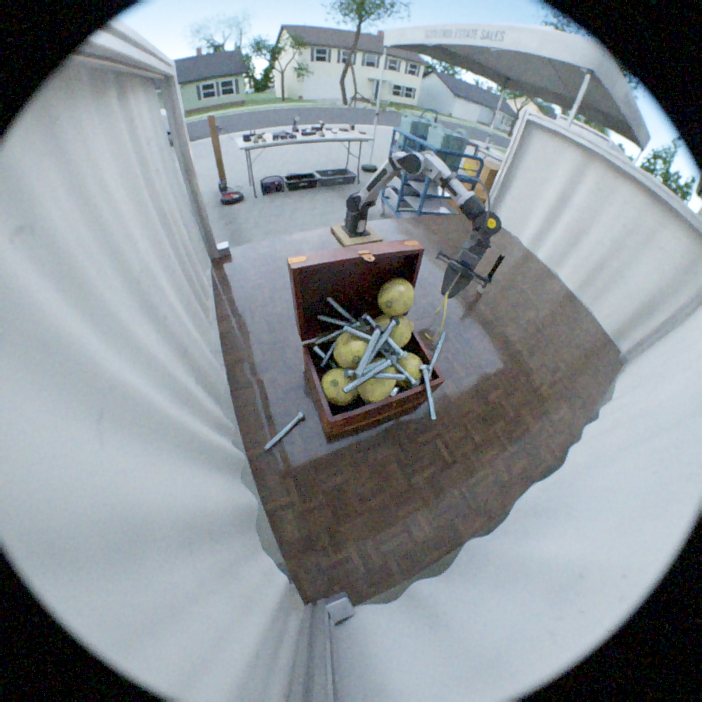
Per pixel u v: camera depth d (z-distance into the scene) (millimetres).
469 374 604
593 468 309
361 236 886
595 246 718
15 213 65
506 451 491
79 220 136
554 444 498
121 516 99
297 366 585
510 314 747
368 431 510
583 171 636
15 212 64
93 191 148
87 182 137
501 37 981
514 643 109
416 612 253
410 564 359
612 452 322
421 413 539
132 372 195
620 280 663
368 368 421
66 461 78
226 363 574
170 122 400
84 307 138
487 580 251
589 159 586
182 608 107
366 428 514
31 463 55
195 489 216
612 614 70
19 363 67
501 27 911
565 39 611
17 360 66
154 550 118
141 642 57
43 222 88
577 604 110
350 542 383
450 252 915
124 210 214
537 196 896
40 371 81
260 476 441
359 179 3485
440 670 120
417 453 488
